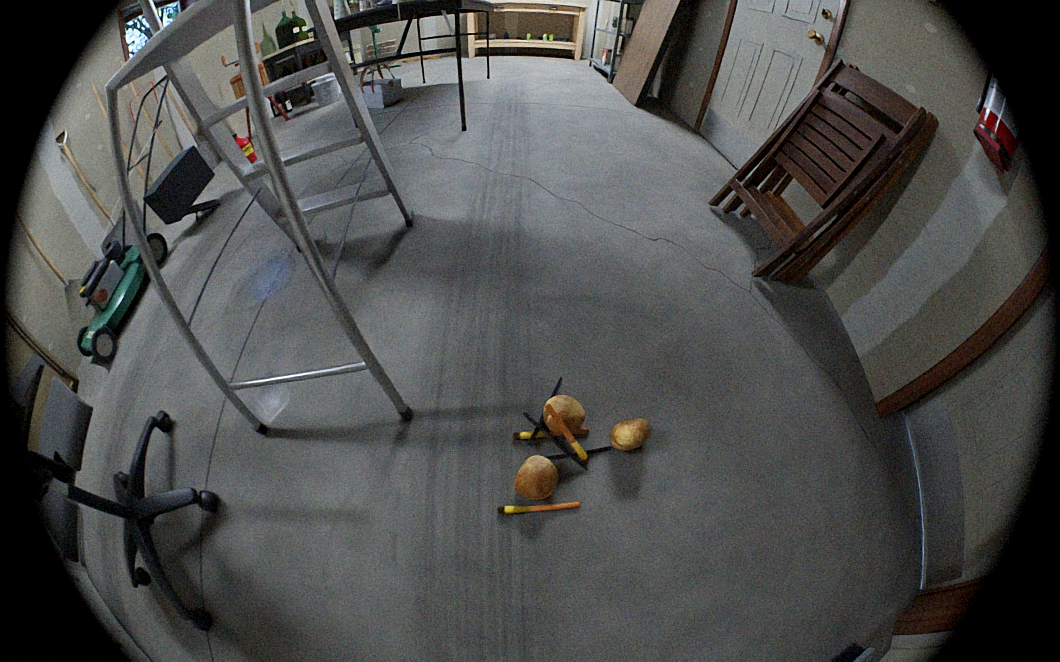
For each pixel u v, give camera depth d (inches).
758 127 44.72
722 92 52.51
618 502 20.65
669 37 55.04
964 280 10.05
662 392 25.94
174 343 25.08
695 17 50.52
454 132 55.65
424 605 15.42
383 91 65.43
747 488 20.65
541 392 25.68
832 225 25.47
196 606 8.48
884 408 22.49
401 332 28.34
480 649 13.67
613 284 32.82
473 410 24.52
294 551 15.97
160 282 10.36
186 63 7.02
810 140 25.76
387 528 18.57
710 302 32.19
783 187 37.15
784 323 31.12
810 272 37.51
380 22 48.11
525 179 44.38
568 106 68.81
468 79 88.07
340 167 48.22
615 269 34.13
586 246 36.06
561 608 15.93
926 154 11.64
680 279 33.91
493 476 21.61
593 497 20.89
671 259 35.77
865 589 11.03
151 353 23.53
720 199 41.97
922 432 18.03
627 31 77.26
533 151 50.45
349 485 20.07
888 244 22.12
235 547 14.45
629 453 22.87
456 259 33.99
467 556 18.01
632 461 22.50
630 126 62.88
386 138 55.22
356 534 17.92
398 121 61.60
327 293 14.94
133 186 30.78
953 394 13.36
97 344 16.86
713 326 30.29
